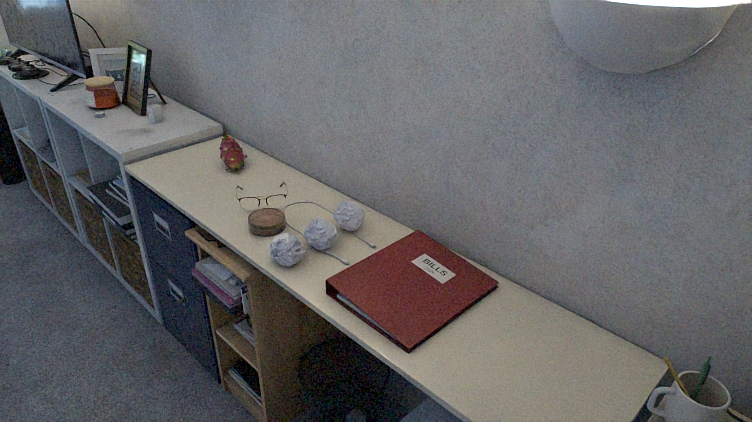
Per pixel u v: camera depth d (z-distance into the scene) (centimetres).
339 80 151.0
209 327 180.2
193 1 190.8
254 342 155.9
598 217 110.0
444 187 137.2
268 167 181.5
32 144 270.1
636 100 96.6
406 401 185.5
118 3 235.1
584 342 113.6
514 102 114.2
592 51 89.2
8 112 283.0
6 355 204.2
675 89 91.5
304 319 166.0
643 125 97.3
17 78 243.1
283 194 156.9
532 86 110.0
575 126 106.5
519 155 118.0
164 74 228.0
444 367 106.8
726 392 91.2
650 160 98.6
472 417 96.7
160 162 183.0
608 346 112.7
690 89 89.9
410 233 140.5
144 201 179.9
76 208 249.6
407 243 136.9
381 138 147.3
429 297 121.5
